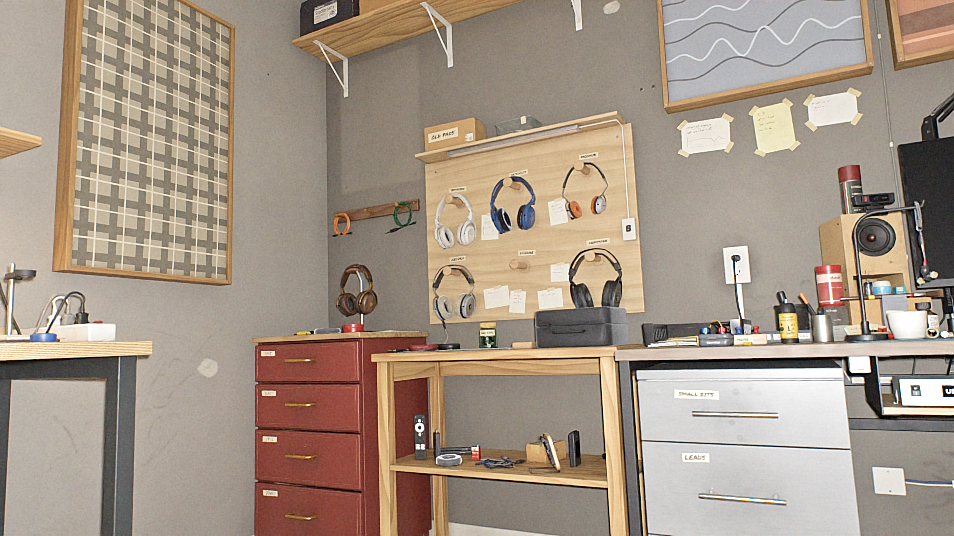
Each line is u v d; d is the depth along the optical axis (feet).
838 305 4.885
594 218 6.910
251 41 7.975
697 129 6.548
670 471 4.509
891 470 5.443
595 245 6.878
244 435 7.314
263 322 7.730
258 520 7.195
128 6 6.260
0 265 5.217
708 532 4.351
